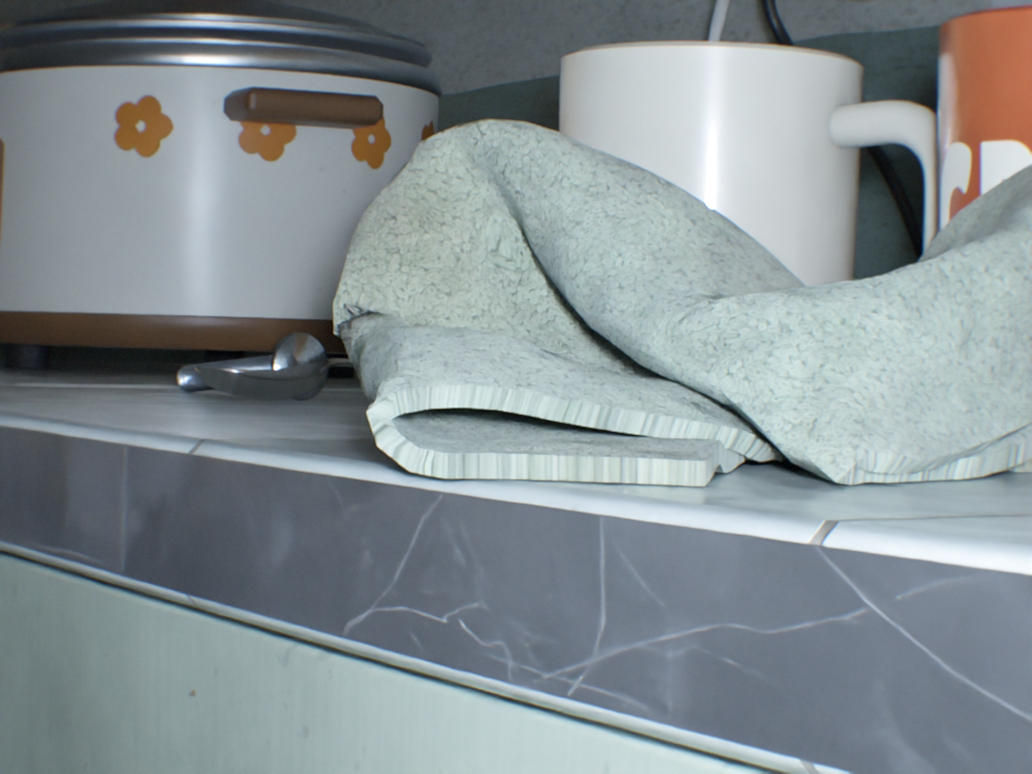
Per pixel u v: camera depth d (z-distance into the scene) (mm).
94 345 1080
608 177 443
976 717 277
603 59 577
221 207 1071
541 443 386
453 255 467
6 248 1100
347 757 435
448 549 385
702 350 399
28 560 589
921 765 285
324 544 423
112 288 1071
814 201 574
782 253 569
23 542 559
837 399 384
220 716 484
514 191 454
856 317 396
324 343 1097
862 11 1160
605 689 345
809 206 573
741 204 566
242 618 457
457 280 468
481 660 375
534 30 1422
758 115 566
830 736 301
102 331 1072
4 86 1104
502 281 478
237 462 455
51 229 1082
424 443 385
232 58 1069
